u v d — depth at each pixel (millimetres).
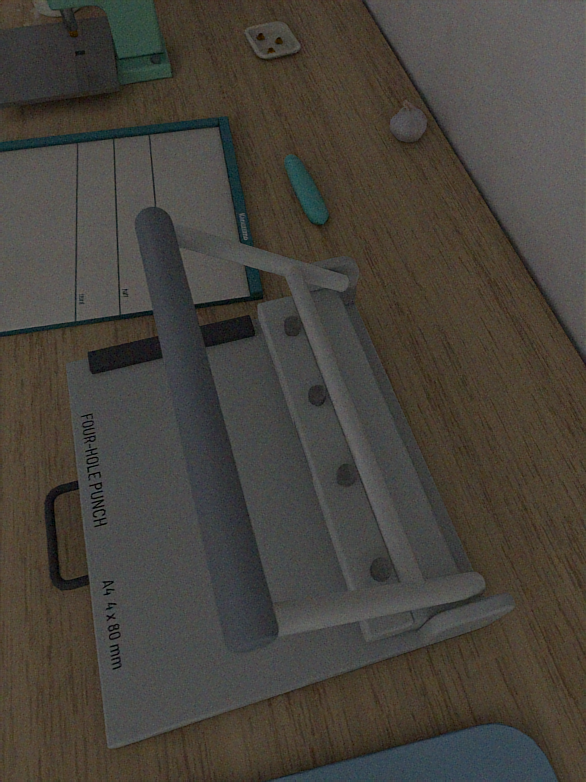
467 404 604
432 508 513
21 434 587
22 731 454
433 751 436
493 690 468
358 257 710
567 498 551
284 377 537
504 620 495
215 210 738
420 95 900
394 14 928
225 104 869
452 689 469
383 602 355
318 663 450
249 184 778
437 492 521
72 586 492
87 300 663
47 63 872
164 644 457
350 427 444
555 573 515
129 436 550
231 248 486
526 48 626
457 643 486
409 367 627
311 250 716
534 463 570
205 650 455
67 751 448
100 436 550
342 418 450
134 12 838
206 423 349
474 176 792
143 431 553
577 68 558
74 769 442
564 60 573
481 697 466
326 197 764
